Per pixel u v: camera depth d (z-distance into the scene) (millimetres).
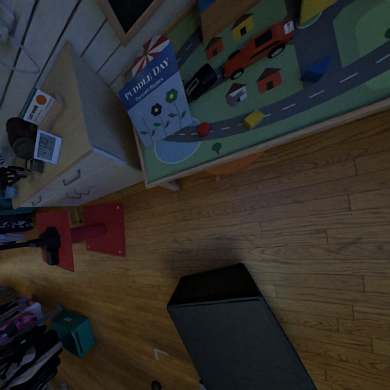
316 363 662
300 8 309
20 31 434
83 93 515
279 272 712
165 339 1216
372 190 507
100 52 536
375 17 256
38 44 476
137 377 1502
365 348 563
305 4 291
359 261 548
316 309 643
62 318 2094
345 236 563
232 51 397
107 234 1464
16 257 3599
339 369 616
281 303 721
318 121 323
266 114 377
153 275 1210
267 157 681
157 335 1264
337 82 297
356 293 562
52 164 645
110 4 406
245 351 545
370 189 509
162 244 1120
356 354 580
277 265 714
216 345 612
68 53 481
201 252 948
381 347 537
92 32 471
